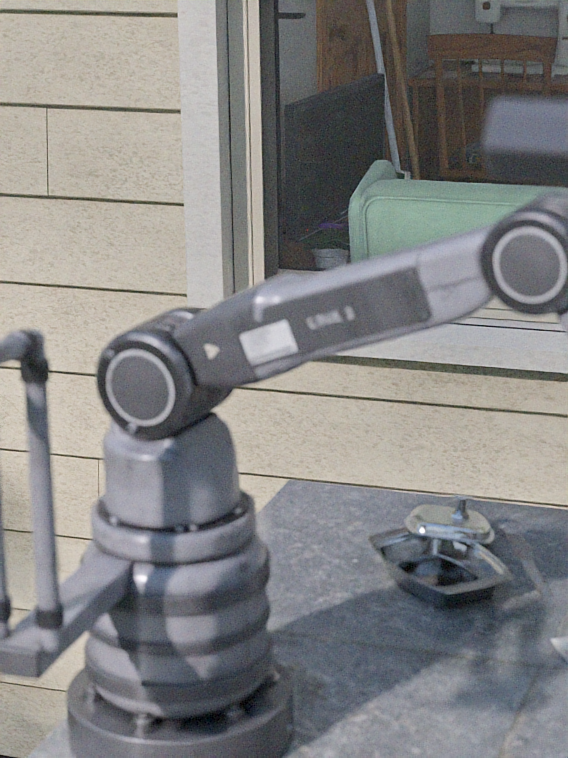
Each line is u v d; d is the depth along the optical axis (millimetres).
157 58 2944
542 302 1380
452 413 2973
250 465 3100
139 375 1546
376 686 1779
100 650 1620
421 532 2041
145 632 1583
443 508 2143
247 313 1498
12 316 3163
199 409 1561
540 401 2909
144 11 2920
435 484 3007
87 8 2948
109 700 1634
